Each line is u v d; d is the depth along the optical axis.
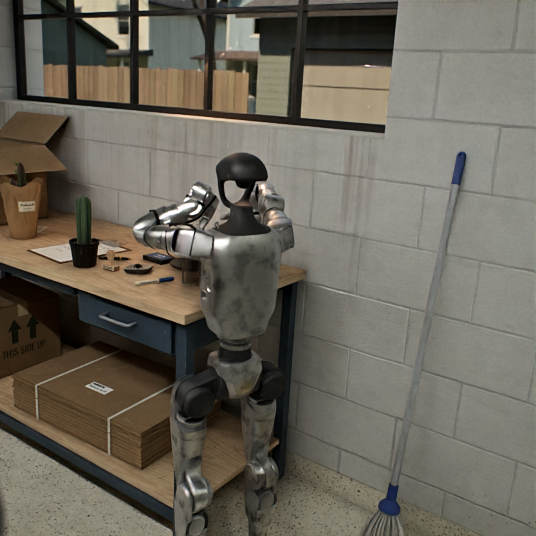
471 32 1.770
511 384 1.891
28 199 2.380
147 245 1.684
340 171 2.096
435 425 2.065
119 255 2.284
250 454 1.864
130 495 2.088
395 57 1.913
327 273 2.201
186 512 1.725
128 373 2.532
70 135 2.877
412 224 1.981
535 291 1.800
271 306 1.661
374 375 2.166
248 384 1.691
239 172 1.515
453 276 1.934
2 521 0.413
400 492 2.193
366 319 2.144
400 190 1.984
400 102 1.930
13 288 2.923
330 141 2.097
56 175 2.992
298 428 2.409
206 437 2.371
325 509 2.277
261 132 2.254
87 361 2.619
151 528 2.125
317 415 2.344
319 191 2.158
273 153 2.240
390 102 1.949
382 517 1.917
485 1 1.734
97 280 1.980
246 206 1.586
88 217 2.077
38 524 2.112
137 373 2.537
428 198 1.935
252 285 1.602
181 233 1.539
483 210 1.843
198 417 1.665
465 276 1.912
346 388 2.245
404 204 1.985
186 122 2.452
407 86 1.908
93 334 3.055
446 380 2.013
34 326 2.816
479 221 1.856
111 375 2.506
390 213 2.018
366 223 2.076
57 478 2.363
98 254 2.265
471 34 1.771
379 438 2.202
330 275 2.195
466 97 1.812
